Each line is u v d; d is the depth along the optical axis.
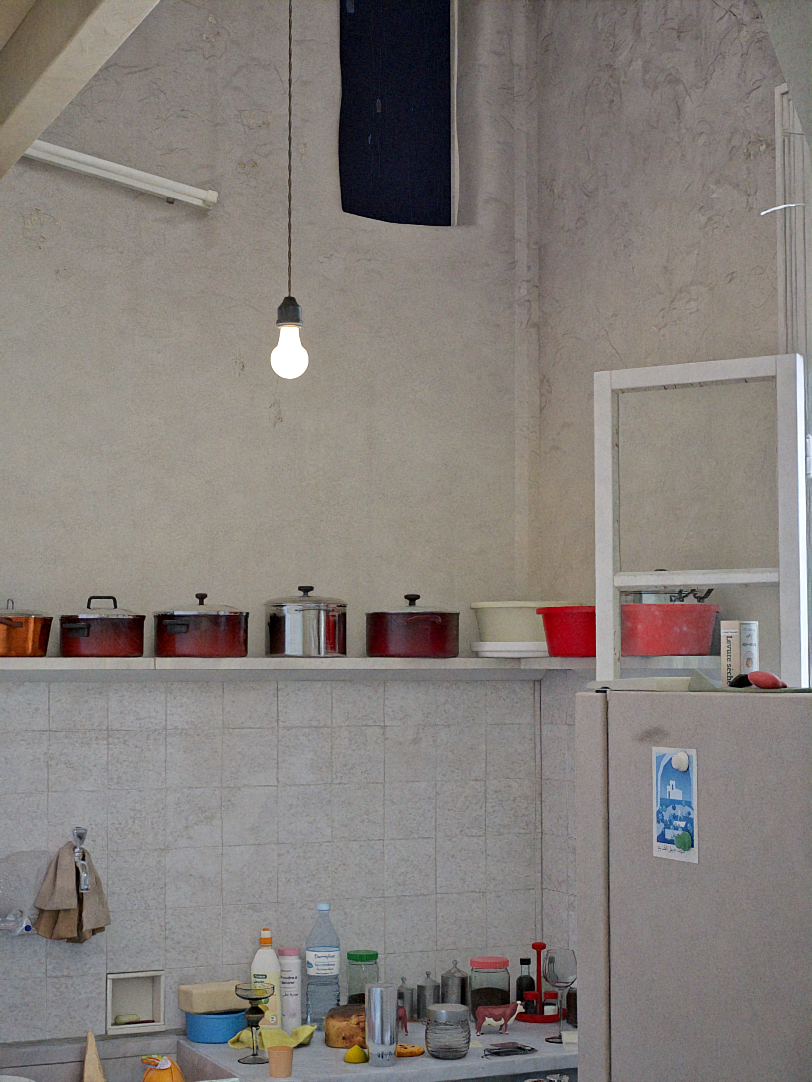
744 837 2.536
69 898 4.639
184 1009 4.754
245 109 5.074
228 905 4.916
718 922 2.587
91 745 4.797
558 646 4.677
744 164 4.455
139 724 4.850
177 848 4.871
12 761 4.715
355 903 5.056
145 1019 4.868
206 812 4.907
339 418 5.130
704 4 4.612
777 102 4.299
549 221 5.335
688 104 4.676
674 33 4.754
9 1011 4.674
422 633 4.869
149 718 4.862
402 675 5.128
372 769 5.100
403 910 5.110
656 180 4.815
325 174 5.151
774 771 2.477
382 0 5.455
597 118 5.096
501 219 5.356
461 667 4.947
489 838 5.226
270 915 4.959
